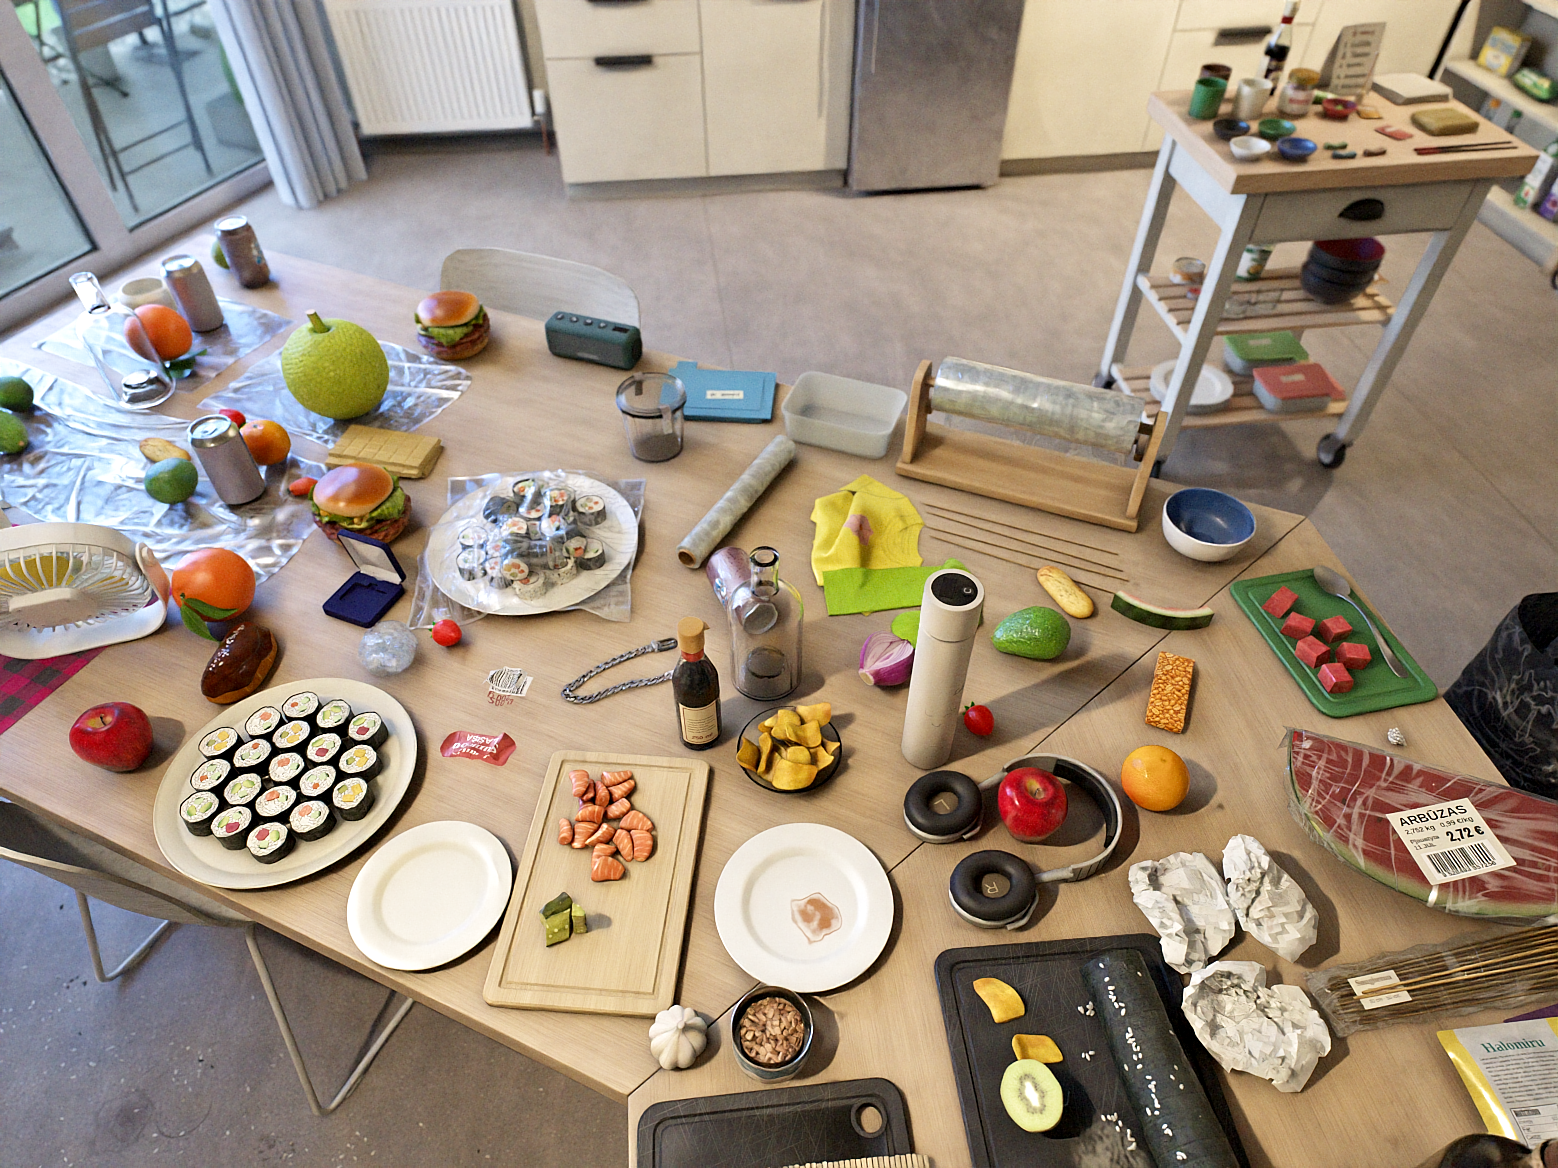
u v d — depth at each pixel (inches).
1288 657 51.04
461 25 150.11
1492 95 156.04
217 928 72.42
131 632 52.15
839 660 51.23
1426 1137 35.92
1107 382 114.47
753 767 45.37
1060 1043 37.70
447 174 160.89
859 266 140.49
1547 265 137.82
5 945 71.61
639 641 52.10
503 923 40.85
